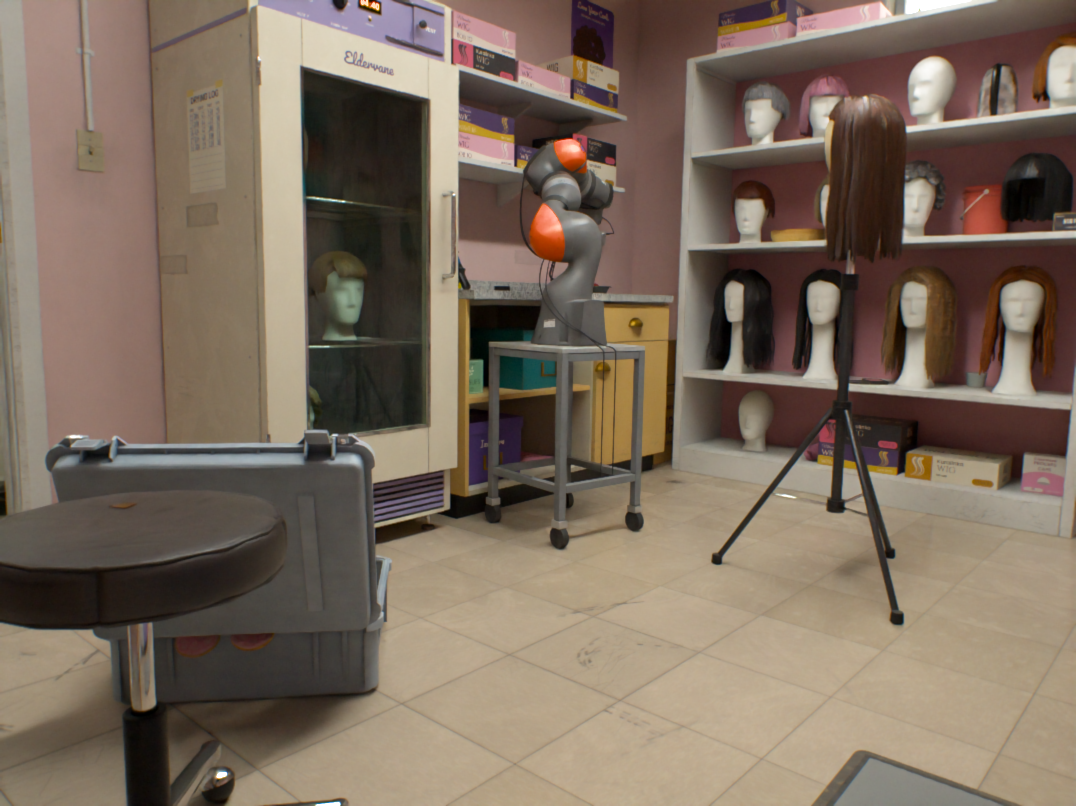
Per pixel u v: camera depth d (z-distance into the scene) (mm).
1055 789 1339
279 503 1365
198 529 936
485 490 2955
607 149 3768
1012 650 1881
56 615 819
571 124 3852
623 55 4228
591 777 1351
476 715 1545
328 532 1405
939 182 3137
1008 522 2924
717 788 1326
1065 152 3071
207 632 1476
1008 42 3165
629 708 1582
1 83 2184
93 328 2428
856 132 2116
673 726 1518
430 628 1949
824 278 3420
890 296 3239
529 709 1572
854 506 3204
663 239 4320
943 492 3062
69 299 2372
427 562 2436
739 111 3929
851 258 2231
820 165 3691
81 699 1580
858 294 3626
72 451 1313
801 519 2997
